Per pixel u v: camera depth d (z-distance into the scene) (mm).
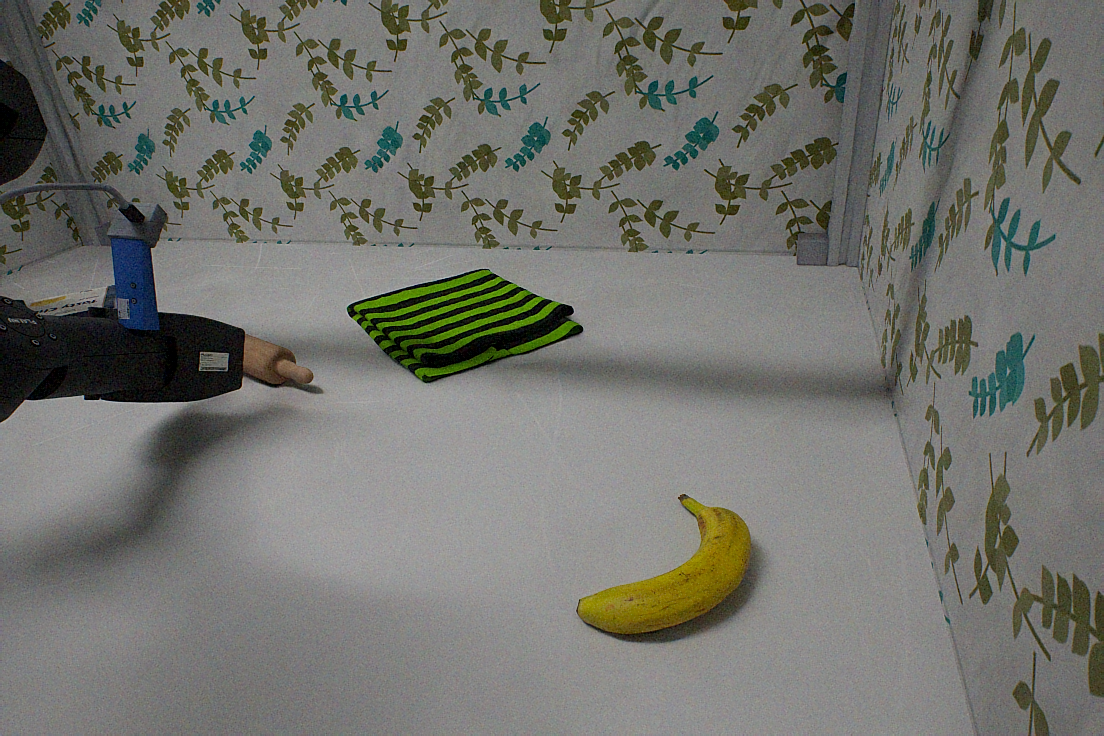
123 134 1258
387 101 1092
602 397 713
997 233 397
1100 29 288
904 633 435
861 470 579
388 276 1079
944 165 529
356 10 1040
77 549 562
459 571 510
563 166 1063
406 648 452
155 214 599
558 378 755
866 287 876
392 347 838
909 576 475
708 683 414
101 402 781
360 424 700
